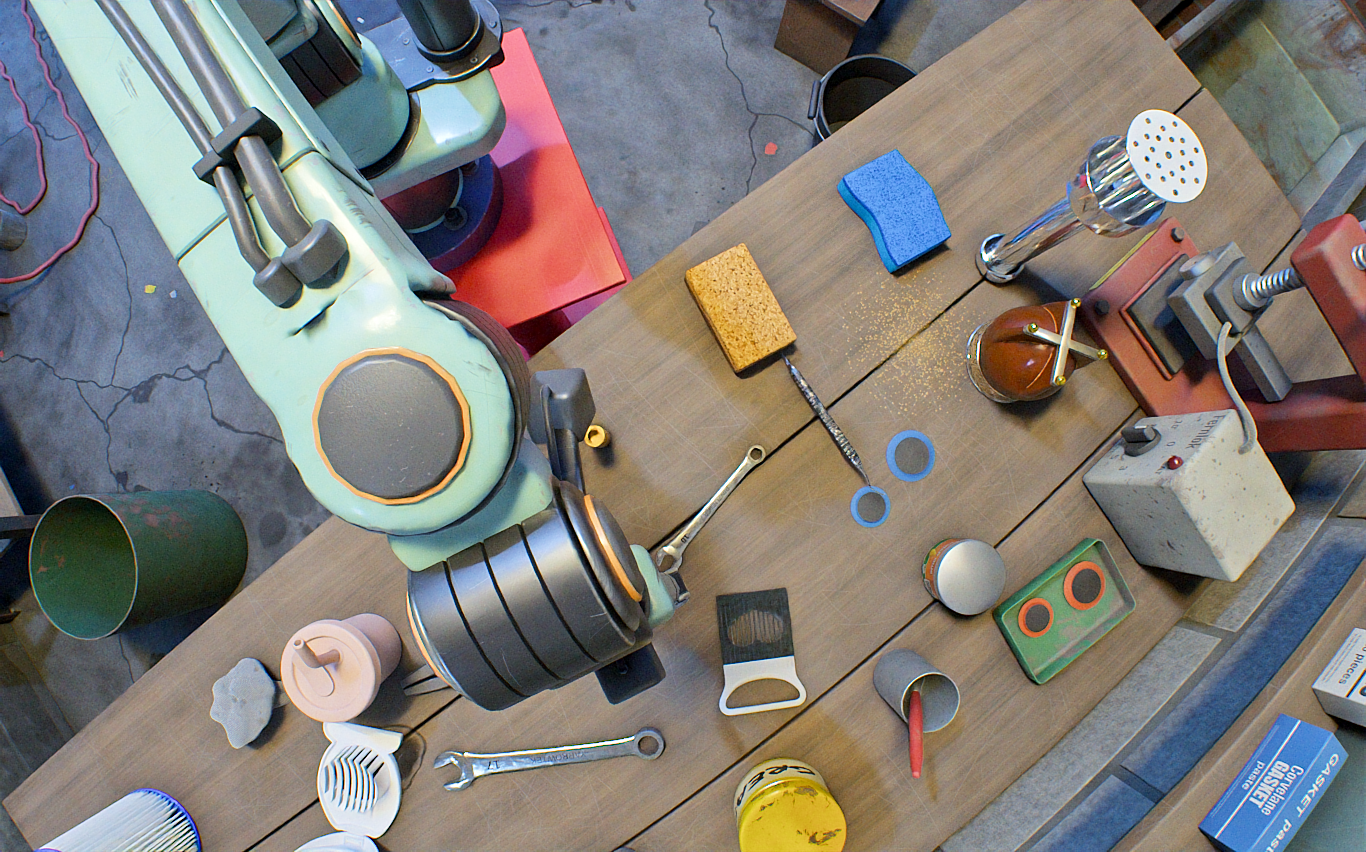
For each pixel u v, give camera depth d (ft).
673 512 1.912
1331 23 3.364
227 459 4.609
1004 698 1.890
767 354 1.867
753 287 1.877
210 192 0.392
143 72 0.385
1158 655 1.956
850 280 1.985
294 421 0.395
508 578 0.459
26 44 4.860
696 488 1.919
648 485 1.916
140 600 3.423
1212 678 1.693
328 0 1.243
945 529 1.929
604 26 4.980
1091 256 2.019
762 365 1.955
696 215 4.863
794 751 1.861
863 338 1.971
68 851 1.369
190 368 4.657
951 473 1.944
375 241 0.405
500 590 0.458
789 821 1.649
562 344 1.944
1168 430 1.757
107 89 0.383
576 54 4.952
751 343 1.863
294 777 1.807
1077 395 1.977
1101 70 2.083
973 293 1.994
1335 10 3.286
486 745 1.837
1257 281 1.554
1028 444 1.959
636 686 0.787
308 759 1.814
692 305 1.964
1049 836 1.660
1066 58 2.082
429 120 1.662
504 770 1.811
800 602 1.900
